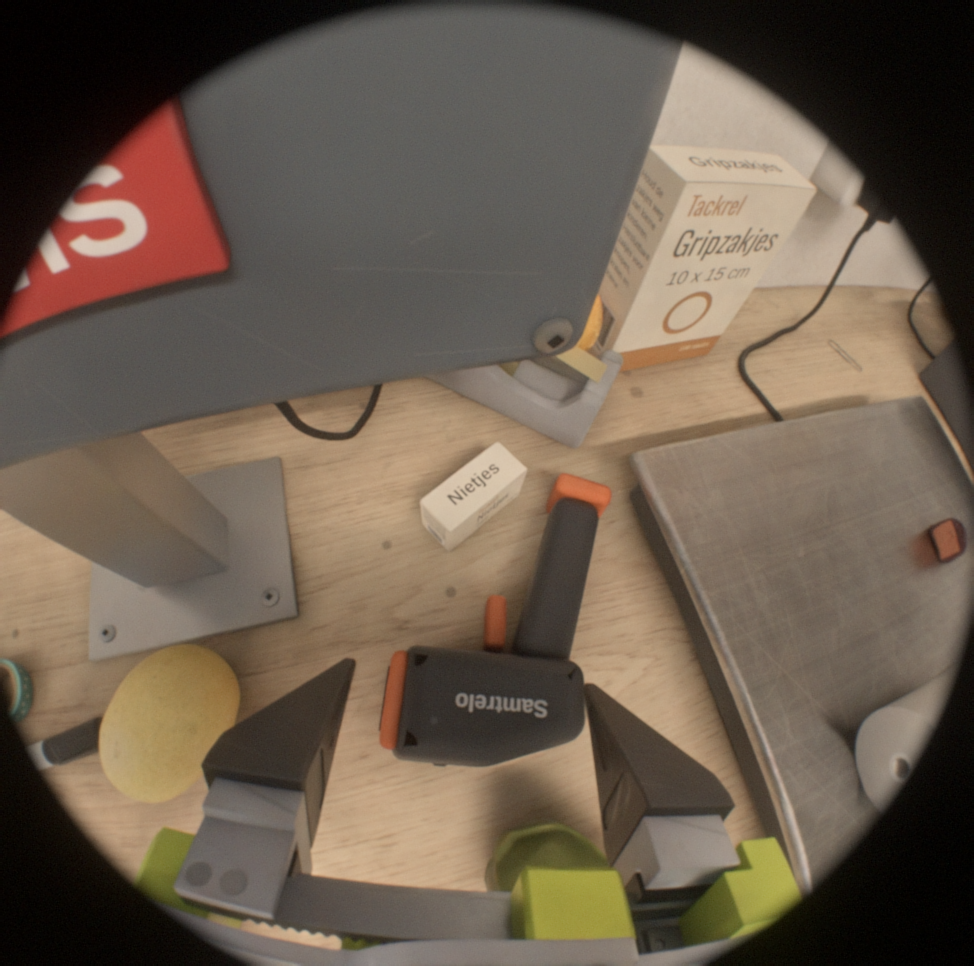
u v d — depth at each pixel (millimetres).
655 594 302
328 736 123
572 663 222
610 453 349
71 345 55
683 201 241
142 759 188
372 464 329
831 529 270
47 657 251
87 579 276
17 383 56
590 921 78
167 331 59
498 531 313
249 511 300
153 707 198
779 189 248
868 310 473
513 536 313
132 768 186
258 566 284
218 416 338
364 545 302
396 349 75
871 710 221
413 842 230
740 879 91
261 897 80
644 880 99
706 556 255
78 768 225
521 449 344
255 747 106
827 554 262
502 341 81
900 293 506
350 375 78
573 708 209
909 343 457
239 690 241
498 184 54
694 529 262
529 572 302
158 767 190
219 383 71
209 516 267
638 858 104
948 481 299
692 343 380
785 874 91
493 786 245
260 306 60
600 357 321
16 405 59
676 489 273
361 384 82
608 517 325
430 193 53
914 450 308
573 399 307
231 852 87
